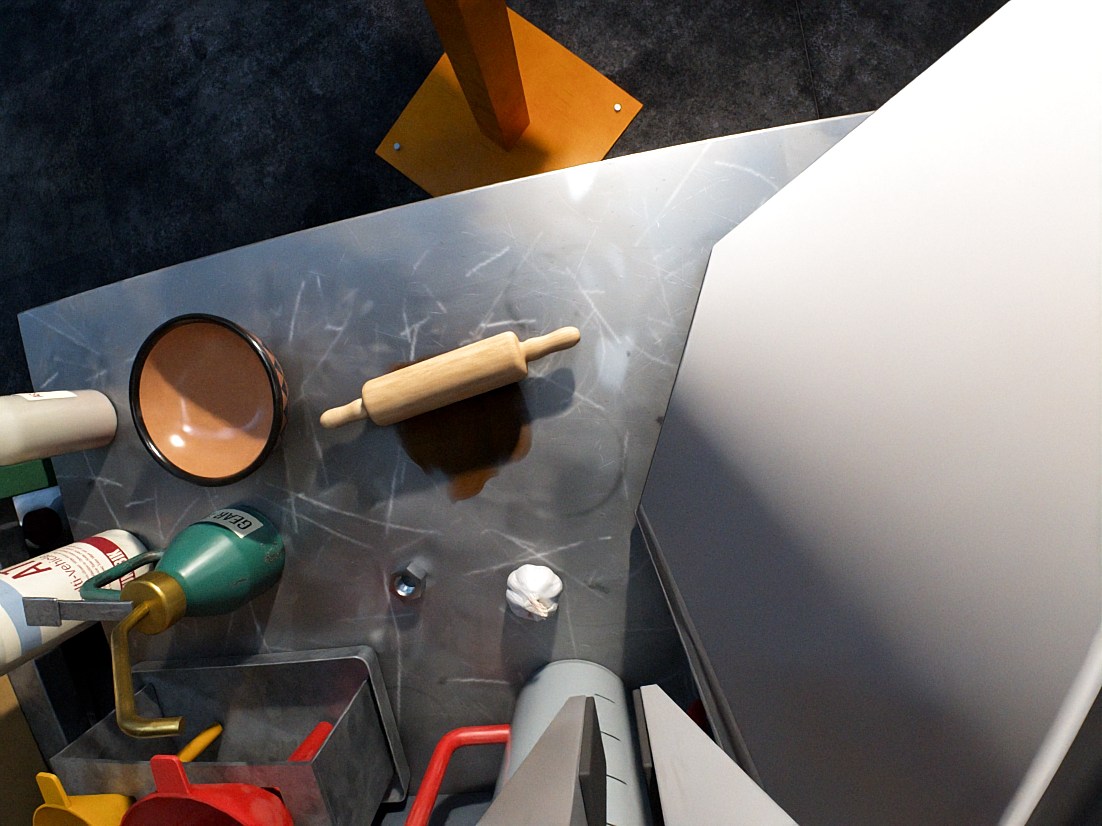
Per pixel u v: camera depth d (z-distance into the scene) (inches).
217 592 14.59
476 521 16.69
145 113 51.41
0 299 55.71
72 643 34.07
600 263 15.36
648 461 15.98
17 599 12.93
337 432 16.71
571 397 15.93
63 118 52.23
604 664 16.95
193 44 50.07
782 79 46.03
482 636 17.18
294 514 17.21
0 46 51.85
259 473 17.14
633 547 16.36
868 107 45.65
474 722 17.64
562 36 47.19
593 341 15.67
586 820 2.88
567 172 15.11
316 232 15.95
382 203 50.57
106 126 51.95
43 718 18.18
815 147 14.43
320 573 17.41
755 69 46.12
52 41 51.25
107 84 51.36
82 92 51.68
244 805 11.28
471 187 49.21
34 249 54.47
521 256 15.53
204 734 17.59
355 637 17.61
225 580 14.80
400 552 17.05
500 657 17.23
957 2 43.54
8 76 52.21
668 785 2.56
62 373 17.37
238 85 50.24
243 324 16.53
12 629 12.45
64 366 17.33
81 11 50.55
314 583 17.48
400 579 16.97
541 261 15.50
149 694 18.28
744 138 14.57
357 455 16.75
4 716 17.42
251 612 17.86
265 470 17.10
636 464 16.02
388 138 49.25
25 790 17.28
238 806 11.15
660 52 46.65
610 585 16.58
